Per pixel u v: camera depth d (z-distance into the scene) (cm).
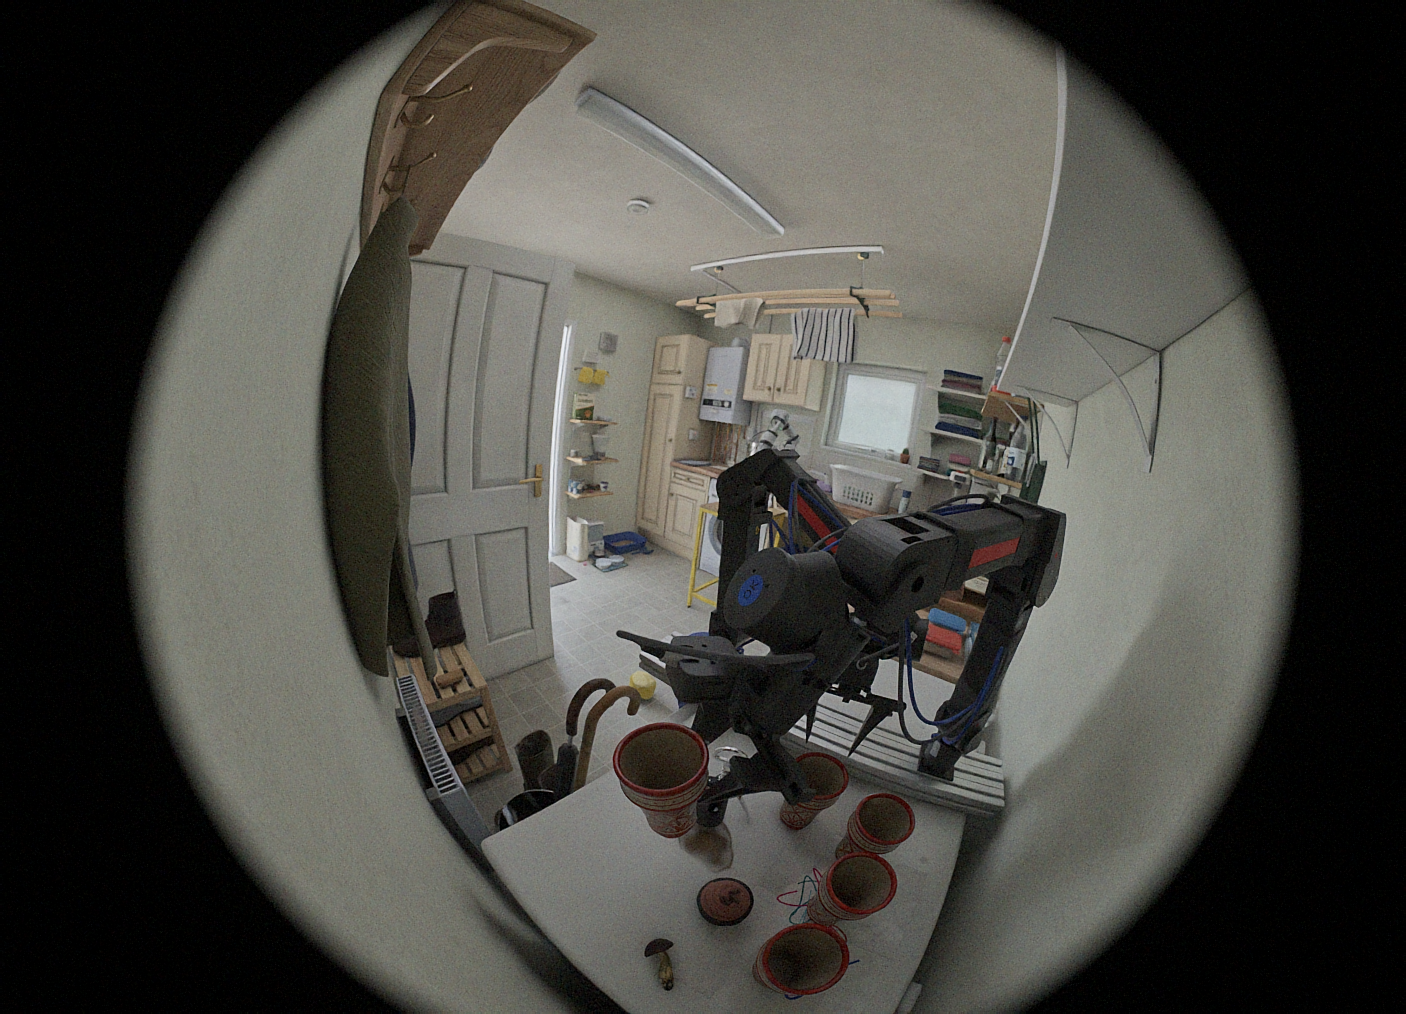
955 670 78.0
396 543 42.1
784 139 82.3
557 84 51.9
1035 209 67.9
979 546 25.6
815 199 119.3
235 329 5.0
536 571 162.1
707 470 306.4
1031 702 48.0
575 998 18.1
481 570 139.5
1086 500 51.1
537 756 87.5
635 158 100.7
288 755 6.4
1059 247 18.9
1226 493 10.2
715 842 35.9
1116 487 37.5
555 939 18.5
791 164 97.0
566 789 61.0
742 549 57.2
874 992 12.6
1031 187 58.4
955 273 146.2
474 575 136.4
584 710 149.9
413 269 80.2
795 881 30.1
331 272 20.8
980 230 99.2
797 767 23.4
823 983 12.1
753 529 57.9
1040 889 13.7
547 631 175.0
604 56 42.9
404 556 43.8
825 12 23.3
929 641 84.5
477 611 140.5
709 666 22.5
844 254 160.6
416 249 69.7
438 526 119.0
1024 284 123.4
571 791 62.3
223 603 5.1
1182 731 8.9
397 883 8.9
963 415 204.6
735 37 37.0
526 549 156.0
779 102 63.1
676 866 31.7
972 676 38.3
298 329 14.8
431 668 48.7
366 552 34.8
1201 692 8.5
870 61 36.9
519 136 75.6
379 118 9.9
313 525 24.5
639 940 20.8
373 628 36.1
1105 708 23.5
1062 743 29.8
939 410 217.4
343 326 28.5
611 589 269.3
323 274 17.8
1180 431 18.7
